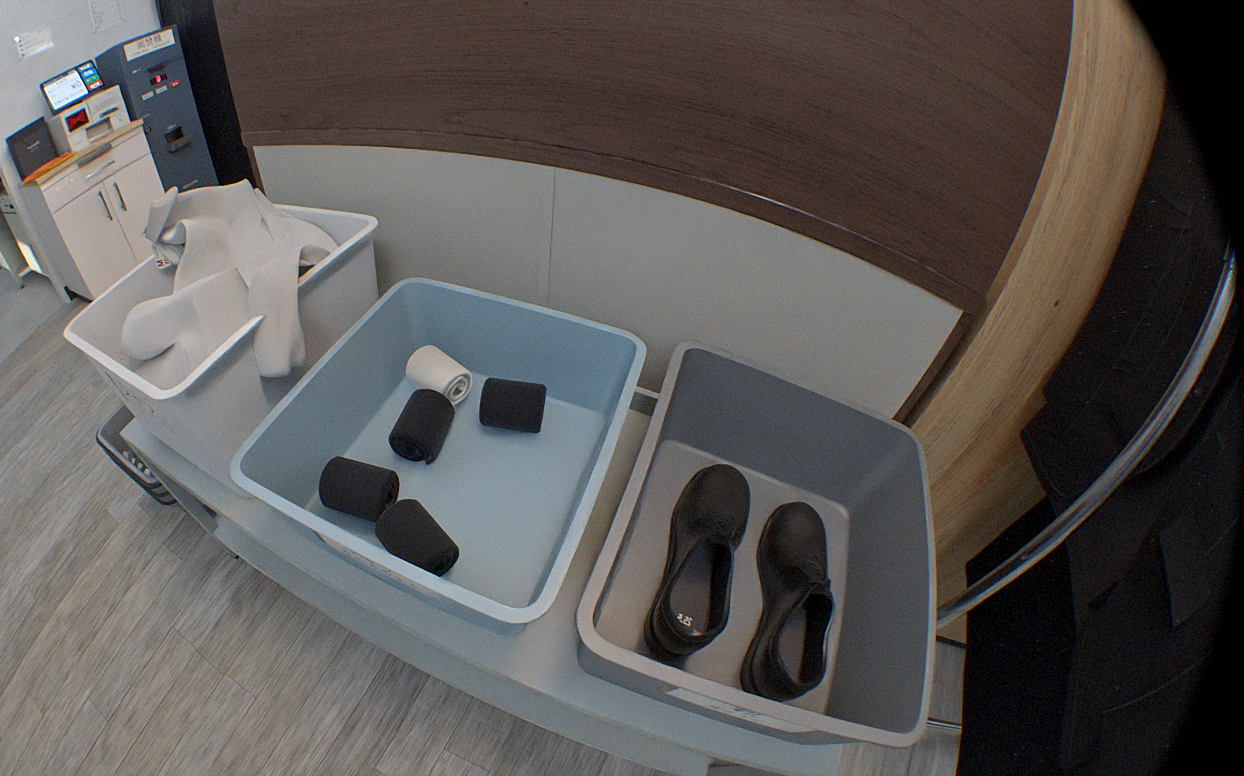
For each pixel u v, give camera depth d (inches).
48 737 28.22
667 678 12.47
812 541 19.68
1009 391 15.16
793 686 14.08
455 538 23.32
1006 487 18.13
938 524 23.51
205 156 88.51
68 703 31.39
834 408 19.73
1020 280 11.74
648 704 17.59
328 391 24.09
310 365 25.51
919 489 16.05
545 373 28.01
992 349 14.82
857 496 21.63
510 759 31.86
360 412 27.20
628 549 22.47
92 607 39.08
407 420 24.77
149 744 30.48
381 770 31.29
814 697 16.30
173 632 38.33
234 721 33.21
